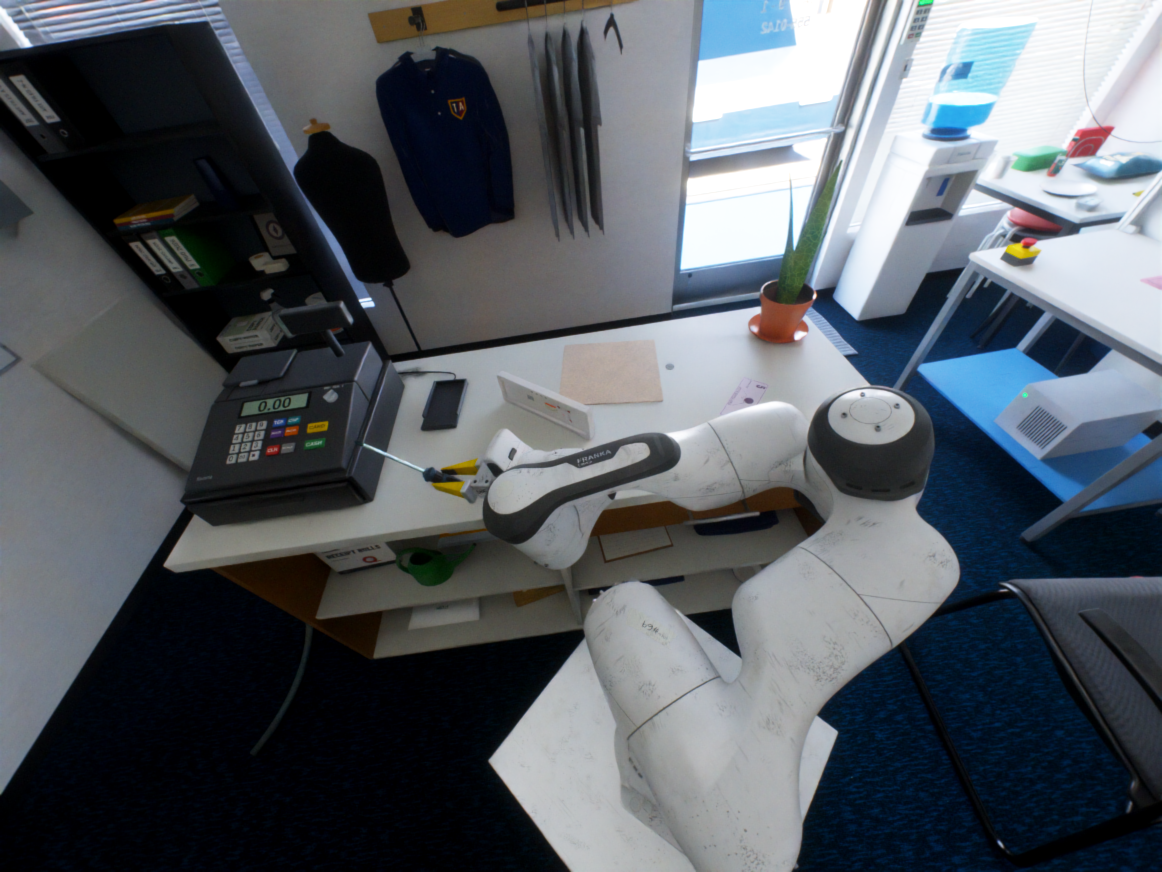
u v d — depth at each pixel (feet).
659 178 7.330
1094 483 4.429
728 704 1.154
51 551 5.194
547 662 4.940
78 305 5.884
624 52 6.066
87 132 5.436
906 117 7.124
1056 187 6.552
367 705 4.844
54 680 5.043
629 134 6.808
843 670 1.148
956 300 5.607
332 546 2.830
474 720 4.624
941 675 4.426
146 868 4.090
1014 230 7.339
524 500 1.601
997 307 8.007
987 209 8.397
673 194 7.545
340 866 3.944
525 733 2.216
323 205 6.062
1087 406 4.841
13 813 4.518
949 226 7.286
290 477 2.740
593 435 3.132
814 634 1.154
